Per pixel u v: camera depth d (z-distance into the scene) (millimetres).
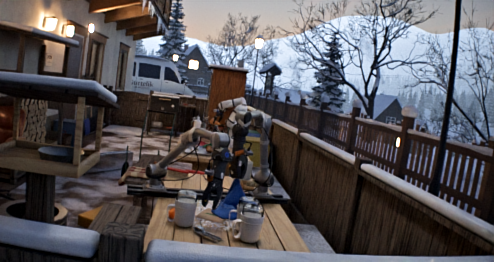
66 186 4591
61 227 874
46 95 1057
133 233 852
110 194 4566
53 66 6372
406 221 1935
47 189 1076
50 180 1096
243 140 2052
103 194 4524
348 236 2593
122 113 10361
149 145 8262
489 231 1250
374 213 2317
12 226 821
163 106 9727
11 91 1042
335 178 3065
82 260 825
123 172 5188
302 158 4066
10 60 4720
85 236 850
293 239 1813
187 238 1668
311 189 3638
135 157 6862
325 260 897
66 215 1978
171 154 2092
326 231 3099
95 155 1165
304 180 3903
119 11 9301
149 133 10008
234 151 2048
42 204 1079
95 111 9713
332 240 2939
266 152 2317
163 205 2068
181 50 45487
